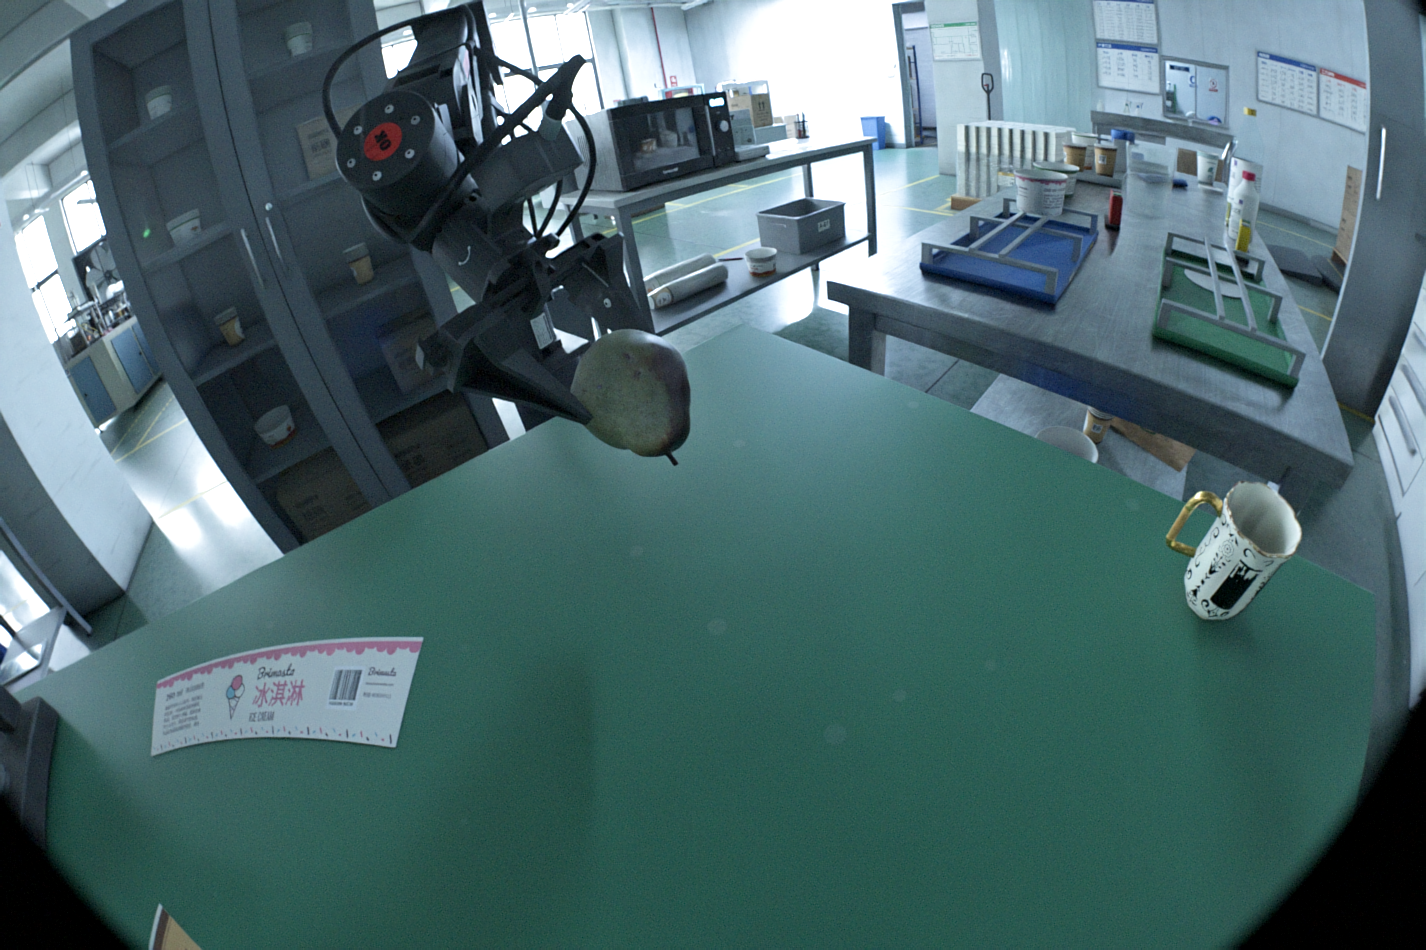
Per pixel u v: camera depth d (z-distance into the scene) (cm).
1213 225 59.5
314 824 11.6
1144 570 17.3
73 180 303.9
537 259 27.8
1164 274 42.0
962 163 343.6
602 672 20.9
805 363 43.7
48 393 91.2
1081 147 95.8
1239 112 273.6
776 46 843.0
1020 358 41.8
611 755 16.8
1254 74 231.6
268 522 107.1
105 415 290.7
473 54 31.2
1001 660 16.8
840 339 206.1
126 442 251.6
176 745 12.5
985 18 383.6
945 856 9.9
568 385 58.4
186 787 10.2
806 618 22.0
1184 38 293.6
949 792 12.3
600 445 38.1
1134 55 364.6
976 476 27.5
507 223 27.1
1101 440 88.3
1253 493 12.5
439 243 27.1
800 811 13.4
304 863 9.4
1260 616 10.7
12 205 242.0
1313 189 214.0
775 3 788.4
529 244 27.8
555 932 9.1
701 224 429.5
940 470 28.8
